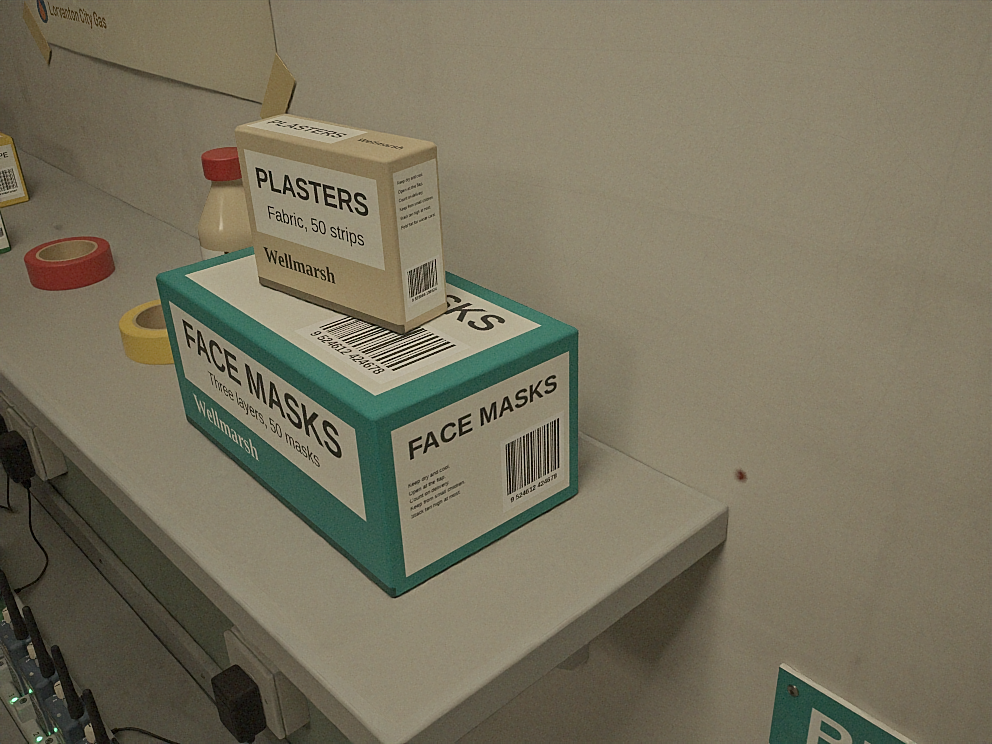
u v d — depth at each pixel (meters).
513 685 0.360
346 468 0.376
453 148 0.490
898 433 0.357
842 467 0.381
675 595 0.483
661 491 0.444
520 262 0.482
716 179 0.377
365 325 0.413
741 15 0.345
